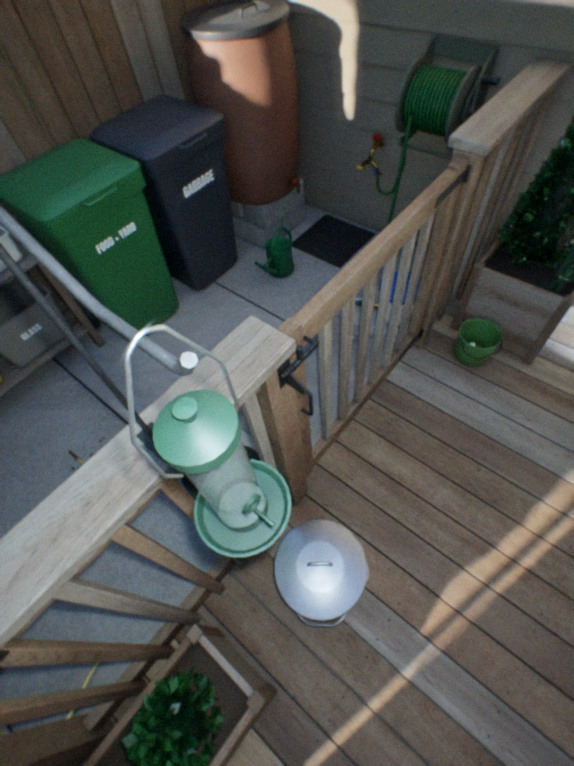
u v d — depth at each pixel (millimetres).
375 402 1970
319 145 2546
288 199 2587
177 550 1643
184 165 1892
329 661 1392
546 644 1368
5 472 1909
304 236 2727
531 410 1864
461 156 1311
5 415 2097
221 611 1506
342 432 1881
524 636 1386
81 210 1608
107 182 1635
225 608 1510
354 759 1247
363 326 1364
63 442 1976
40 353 2096
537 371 1979
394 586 1504
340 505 1690
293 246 2681
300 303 2378
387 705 1313
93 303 291
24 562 652
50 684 1421
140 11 1996
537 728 1252
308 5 2012
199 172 1983
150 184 1882
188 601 1382
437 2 1682
